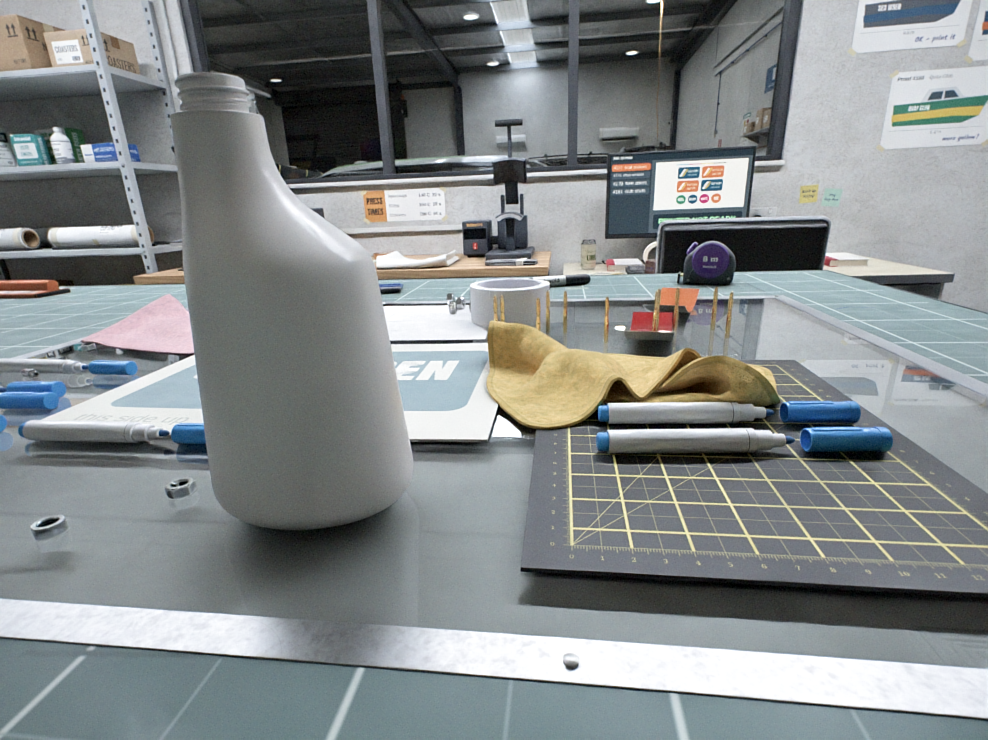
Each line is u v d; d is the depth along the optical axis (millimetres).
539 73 15637
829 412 332
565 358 410
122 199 2870
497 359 468
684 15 12198
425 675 173
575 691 165
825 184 2409
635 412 342
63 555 257
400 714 160
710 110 11982
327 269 216
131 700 168
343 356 226
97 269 3026
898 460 290
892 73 2241
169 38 2553
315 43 12928
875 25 2196
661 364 393
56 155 2523
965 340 512
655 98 15456
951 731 149
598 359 391
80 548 262
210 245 211
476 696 165
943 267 2456
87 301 978
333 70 15400
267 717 161
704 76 12514
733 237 1424
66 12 2597
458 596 219
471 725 156
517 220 2473
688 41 13144
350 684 171
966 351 479
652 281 940
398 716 159
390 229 2715
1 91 2550
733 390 340
